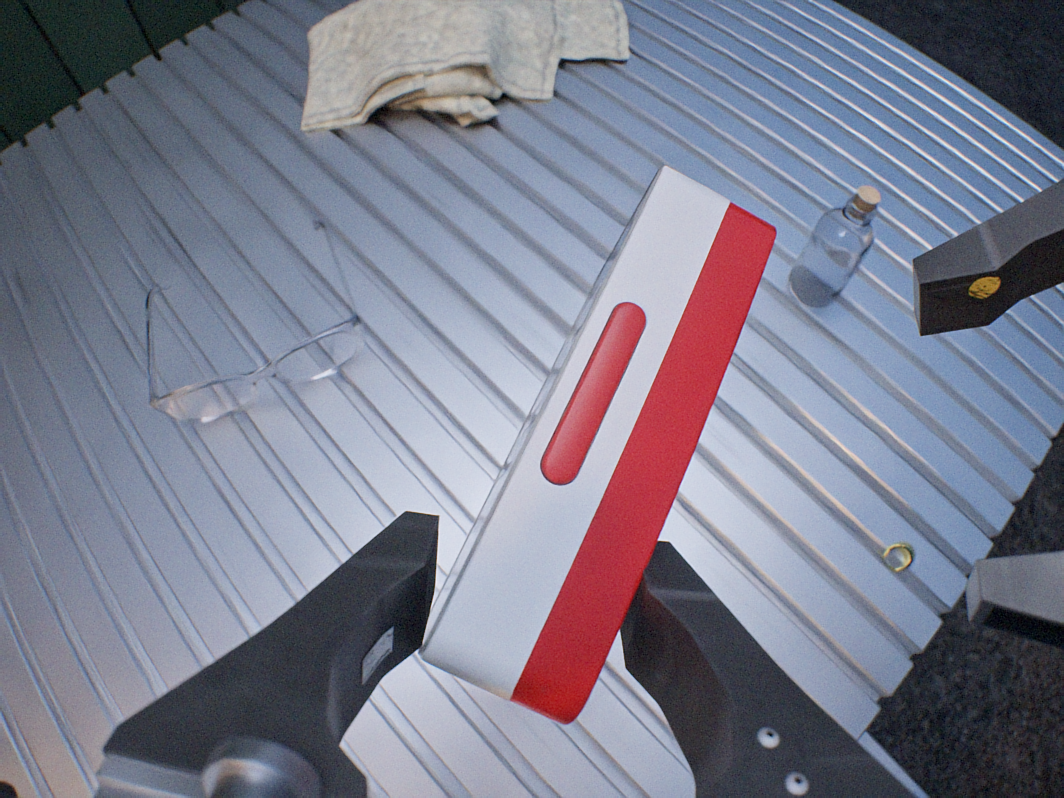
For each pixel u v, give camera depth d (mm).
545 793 317
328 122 514
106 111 546
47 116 779
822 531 366
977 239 146
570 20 557
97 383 415
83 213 485
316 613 115
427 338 424
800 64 558
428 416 400
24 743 316
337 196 482
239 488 379
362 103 505
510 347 435
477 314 447
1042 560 108
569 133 511
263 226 486
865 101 537
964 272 144
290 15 609
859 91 550
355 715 122
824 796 89
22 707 317
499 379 411
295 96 557
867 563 356
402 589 129
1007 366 414
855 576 353
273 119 536
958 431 393
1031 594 106
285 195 484
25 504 373
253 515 372
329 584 123
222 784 71
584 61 554
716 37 574
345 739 318
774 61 566
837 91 542
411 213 473
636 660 141
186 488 379
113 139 526
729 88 539
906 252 458
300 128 519
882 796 89
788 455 387
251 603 349
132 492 378
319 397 406
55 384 426
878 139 514
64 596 348
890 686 325
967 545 359
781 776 93
